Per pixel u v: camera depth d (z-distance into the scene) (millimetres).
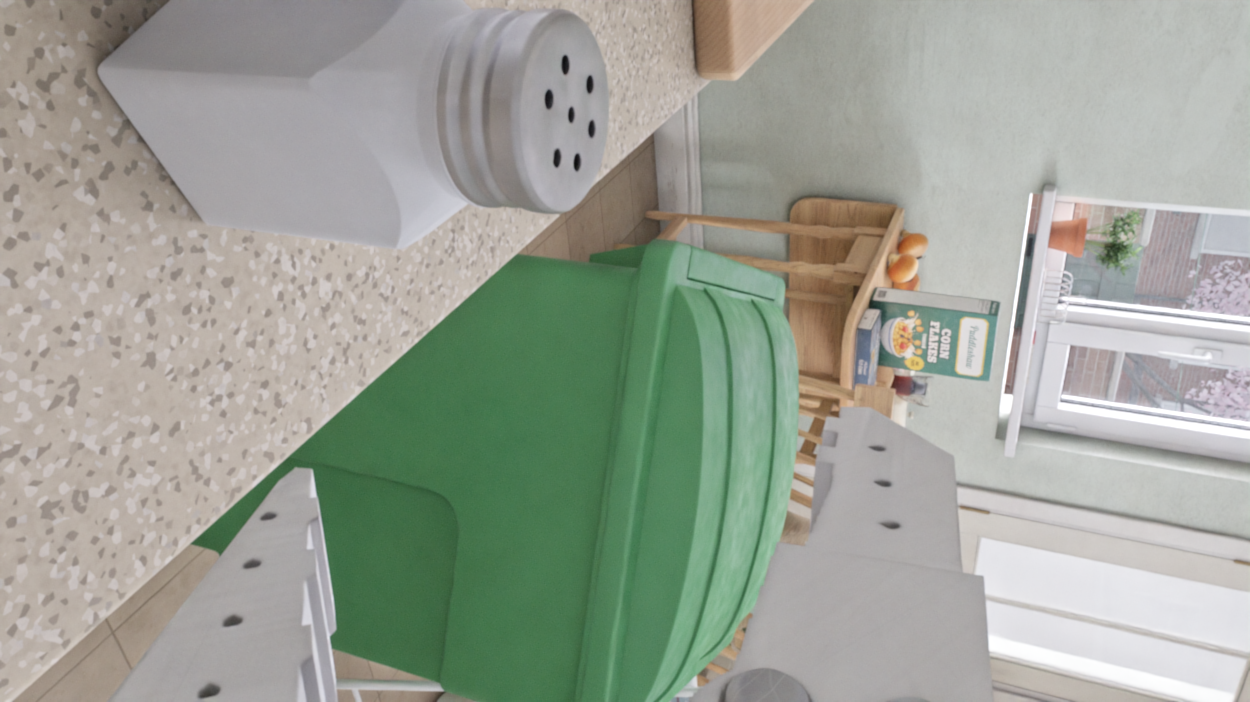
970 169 2572
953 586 78
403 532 1090
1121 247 2512
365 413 1077
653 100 478
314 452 1102
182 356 233
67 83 196
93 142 204
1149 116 2342
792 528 2248
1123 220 2488
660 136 2859
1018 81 2416
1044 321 2795
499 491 1013
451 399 1037
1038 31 2342
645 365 939
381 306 301
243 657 87
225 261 241
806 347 2995
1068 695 3358
